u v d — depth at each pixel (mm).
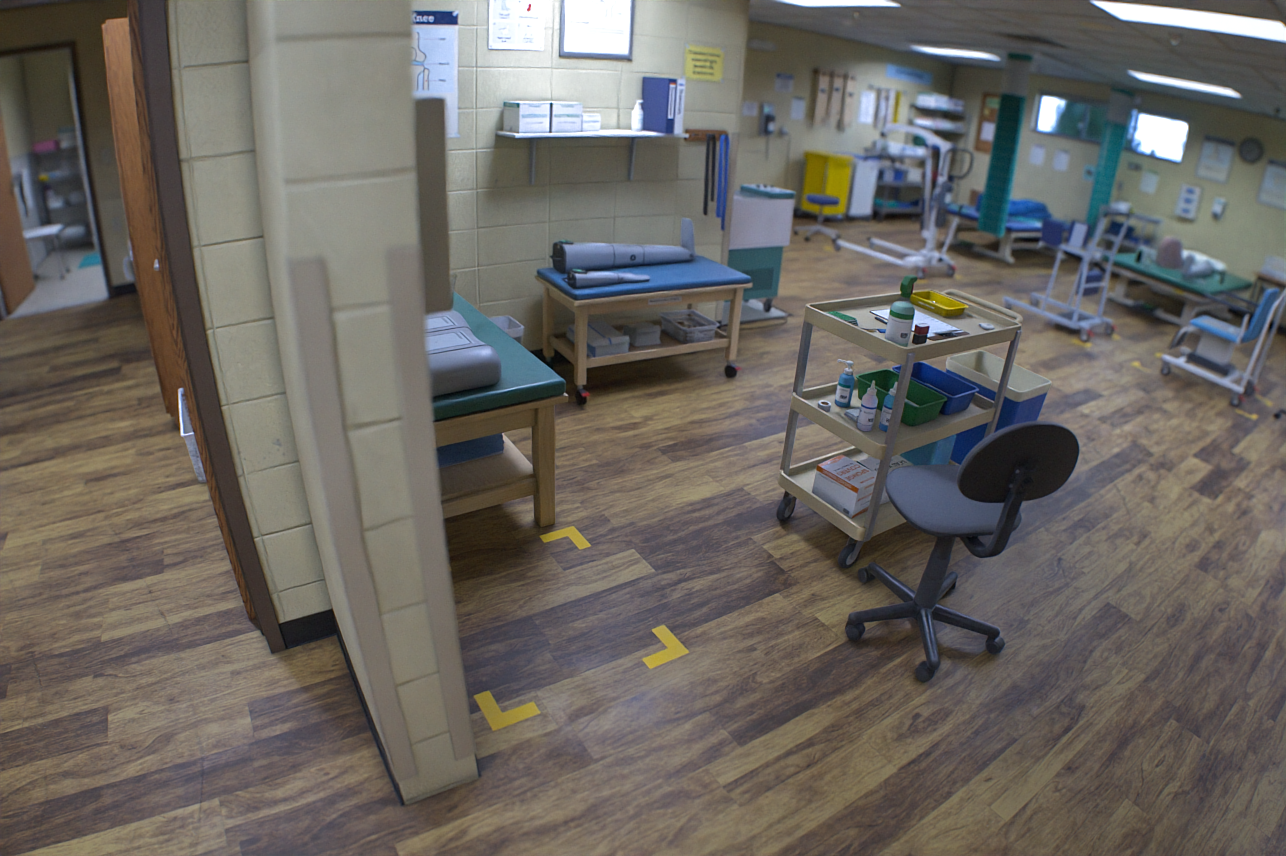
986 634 2151
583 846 1536
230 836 1427
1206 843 1466
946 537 1921
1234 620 2285
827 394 2691
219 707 1768
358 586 1257
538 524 2697
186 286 1443
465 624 2187
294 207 926
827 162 8497
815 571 2531
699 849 1545
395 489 1221
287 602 1952
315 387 1058
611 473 3061
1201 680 2012
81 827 1351
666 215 4081
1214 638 2199
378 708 1407
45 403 3340
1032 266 7927
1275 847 1419
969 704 1967
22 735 1538
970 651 2173
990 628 2144
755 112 8220
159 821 1420
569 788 1682
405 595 1329
